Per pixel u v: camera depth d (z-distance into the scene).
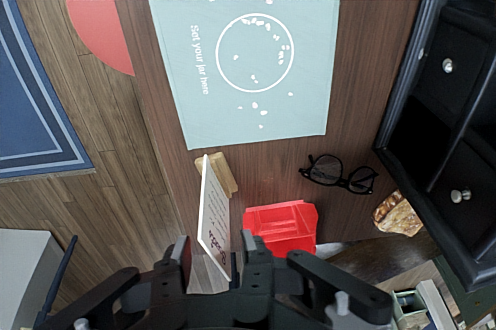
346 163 0.423
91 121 1.365
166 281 0.107
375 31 0.294
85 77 1.212
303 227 0.438
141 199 1.761
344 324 0.090
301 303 0.125
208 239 0.291
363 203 0.490
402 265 1.702
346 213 0.506
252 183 0.438
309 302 0.124
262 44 0.295
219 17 0.274
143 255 2.194
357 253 1.537
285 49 0.300
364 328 0.087
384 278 1.805
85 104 1.300
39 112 1.300
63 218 1.844
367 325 0.088
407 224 0.504
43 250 1.781
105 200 1.748
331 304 0.103
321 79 0.326
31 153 1.460
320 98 0.343
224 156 0.398
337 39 0.298
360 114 0.365
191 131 0.362
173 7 0.264
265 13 0.274
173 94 0.325
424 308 2.878
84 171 1.577
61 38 1.087
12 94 1.221
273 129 0.369
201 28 0.280
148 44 0.289
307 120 0.363
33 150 1.448
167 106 0.340
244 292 0.096
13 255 1.716
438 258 2.038
